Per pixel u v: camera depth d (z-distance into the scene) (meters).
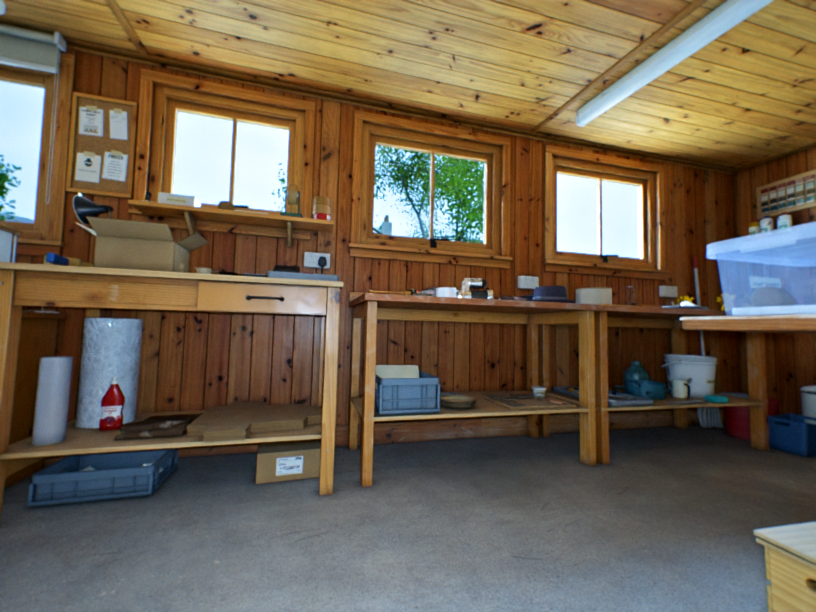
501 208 2.512
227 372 1.986
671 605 0.944
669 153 2.838
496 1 1.520
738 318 0.790
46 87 1.880
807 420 2.435
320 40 1.774
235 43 1.819
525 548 1.165
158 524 1.259
